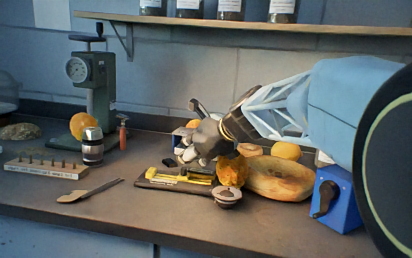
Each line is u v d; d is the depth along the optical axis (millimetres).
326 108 265
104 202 721
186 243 622
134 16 962
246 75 1131
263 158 926
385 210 169
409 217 152
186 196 768
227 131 663
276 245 612
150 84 1222
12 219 734
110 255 700
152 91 1227
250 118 520
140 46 1193
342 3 1011
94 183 805
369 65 244
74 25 1231
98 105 1106
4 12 1282
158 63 1193
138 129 1260
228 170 756
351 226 670
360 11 1006
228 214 703
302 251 601
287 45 1076
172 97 1215
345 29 845
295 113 328
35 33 1276
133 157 984
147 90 1231
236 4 944
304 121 311
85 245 708
